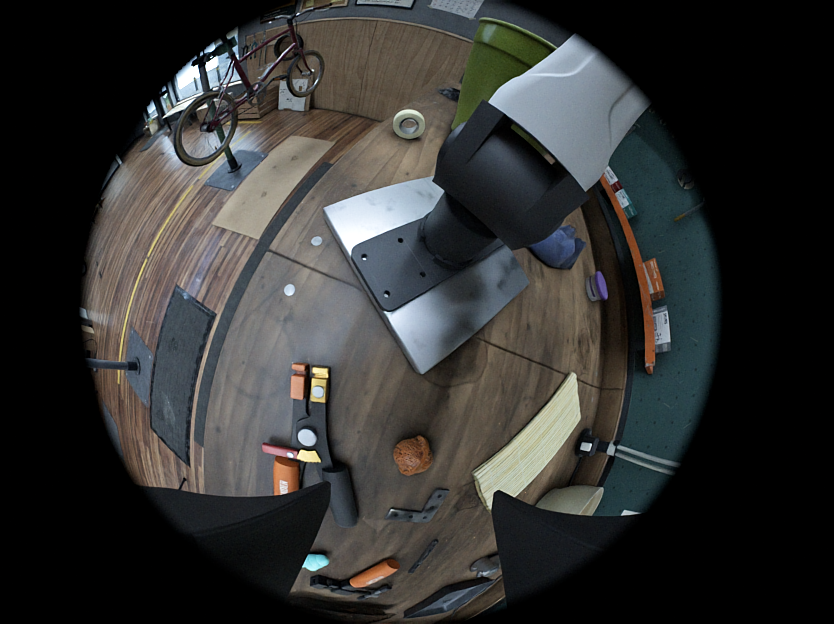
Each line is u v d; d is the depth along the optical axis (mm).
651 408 126
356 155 237
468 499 166
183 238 826
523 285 233
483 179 81
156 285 688
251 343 155
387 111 1426
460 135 70
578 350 273
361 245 176
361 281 191
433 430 181
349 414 166
